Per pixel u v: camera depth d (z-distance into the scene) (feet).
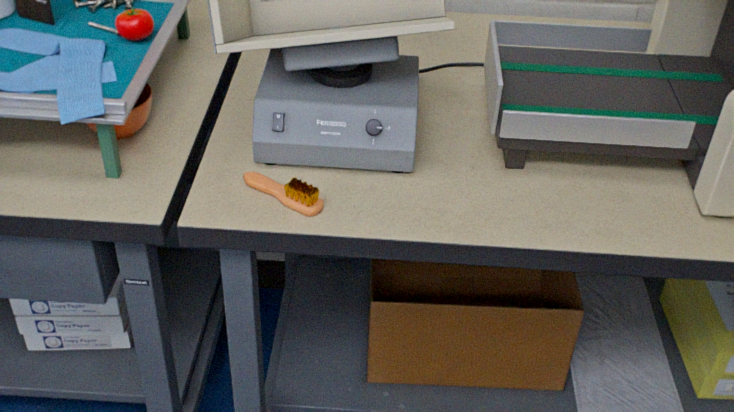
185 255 6.854
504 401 5.793
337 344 6.148
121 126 4.304
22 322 5.816
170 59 5.156
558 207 4.126
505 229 3.976
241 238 3.934
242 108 4.742
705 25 4.889
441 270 6.695
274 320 7.329
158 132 4.517
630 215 4.097
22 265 4.254
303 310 6.409
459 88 5.011
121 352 6.015
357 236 3.897
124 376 5.844
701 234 4.002
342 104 4.165
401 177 4.276
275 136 4.185
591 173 4.366
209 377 6.804
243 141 4.480
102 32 4.547
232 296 4.382
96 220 3.923
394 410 5.696
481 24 5.703
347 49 4.013
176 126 4.570
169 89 4.875
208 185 4.162
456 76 5.124
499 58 4.806
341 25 4.543
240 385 4.816
